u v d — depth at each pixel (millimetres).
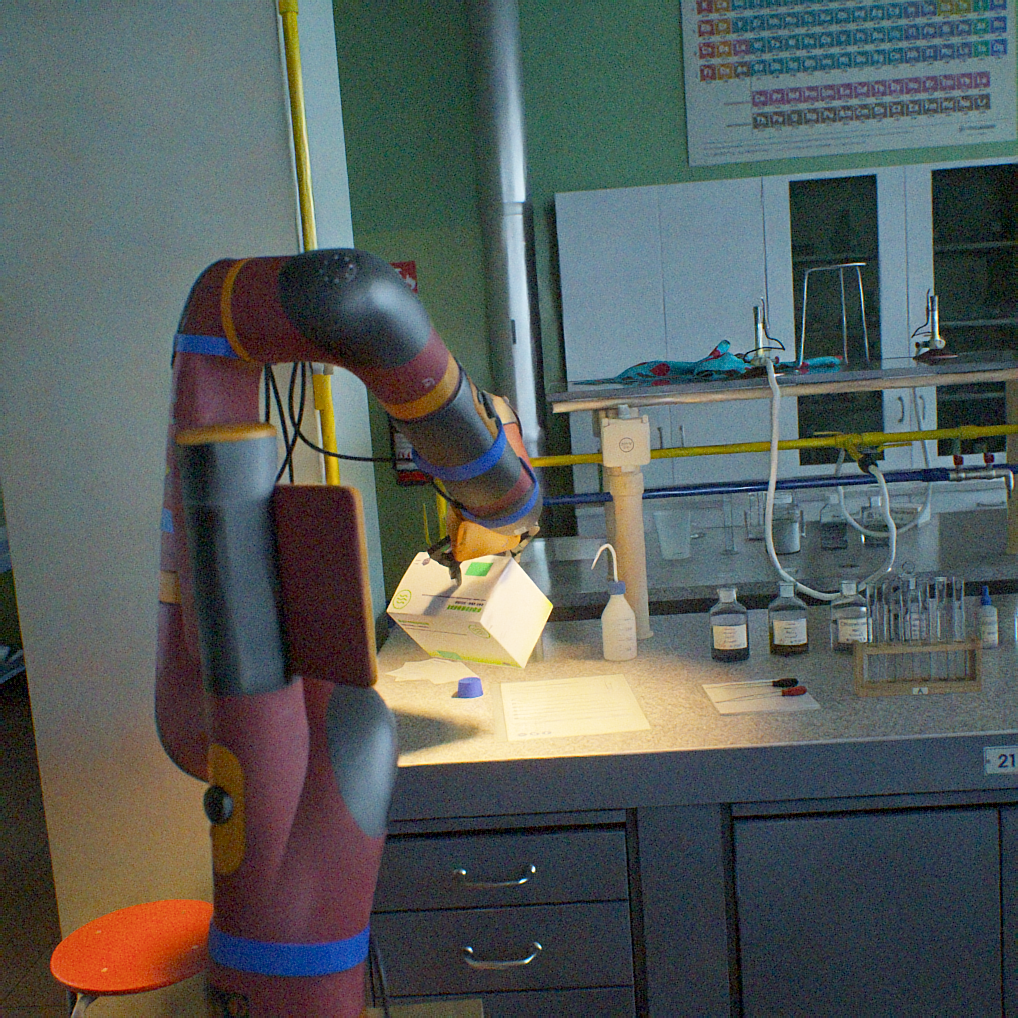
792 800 1681
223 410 1161
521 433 1565
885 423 5064
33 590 2229
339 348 1101
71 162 2113
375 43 5280
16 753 4702
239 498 947
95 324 2153
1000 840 1679
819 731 1679
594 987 1740
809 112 5231
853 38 5179
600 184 5325
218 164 2102
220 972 993
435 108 5309
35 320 2156
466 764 1666
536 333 5194
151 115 2095
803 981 1717
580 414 5115
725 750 1647
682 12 5195
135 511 2199
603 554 3175
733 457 5113
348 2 5260
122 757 2269
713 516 4932
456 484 1313
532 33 5245
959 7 5142
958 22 5151
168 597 1161
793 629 2053
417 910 1736
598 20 5225
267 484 962
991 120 5203
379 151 5346
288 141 2094
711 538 3304
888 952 1705
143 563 2213
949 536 3072
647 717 1797
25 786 4311
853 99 5215
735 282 5007
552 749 1687
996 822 1671
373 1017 1196
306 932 977
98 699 2255
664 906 1710
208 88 2084
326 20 2543
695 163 5284
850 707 1773
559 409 2226
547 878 1712
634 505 2237
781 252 4981
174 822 2284
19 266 2144
